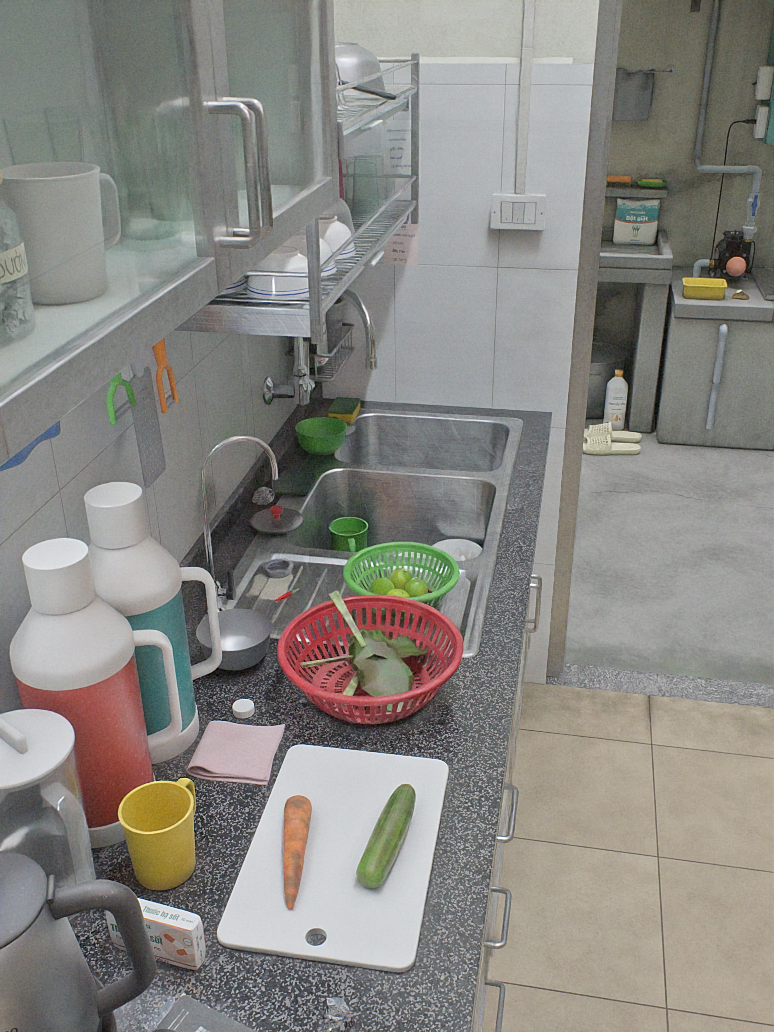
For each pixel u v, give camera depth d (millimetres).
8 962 879
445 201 2349
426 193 2349
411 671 1485
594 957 2097
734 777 2570
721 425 4356
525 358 2486
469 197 2335
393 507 2257
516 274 2396
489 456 2518
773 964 2078
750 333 4154
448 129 2275
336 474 2243
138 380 1411
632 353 4761
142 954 977
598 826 2425
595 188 2312
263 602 1767
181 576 1345
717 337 4187
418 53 2125
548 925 2170
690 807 2478
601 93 2219
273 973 1095
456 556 2106
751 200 4233
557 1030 1951
